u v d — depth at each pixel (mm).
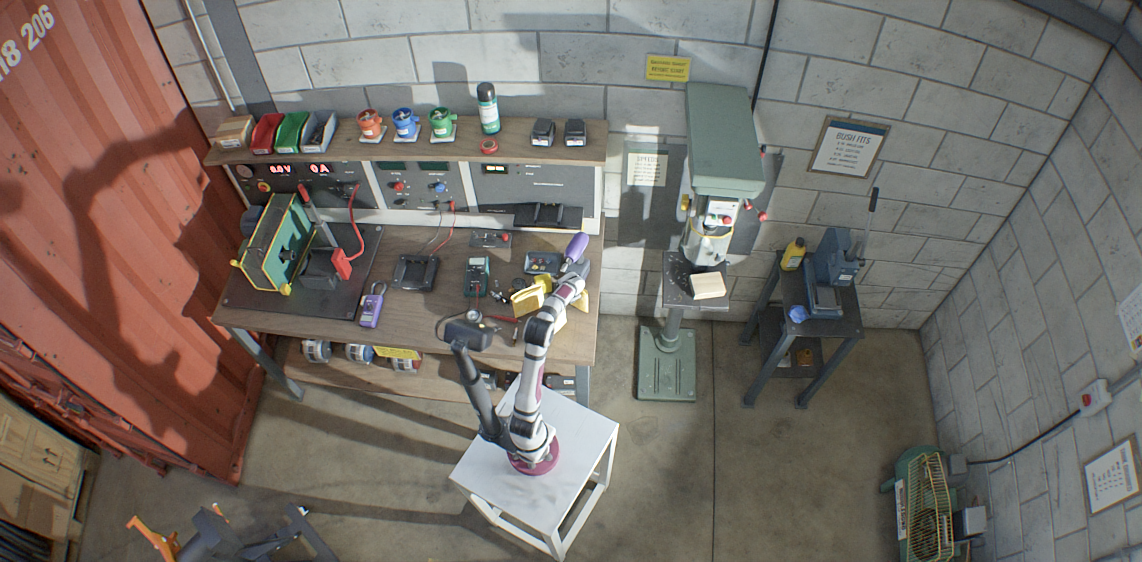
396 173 2122
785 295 2308
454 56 1834
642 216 2460
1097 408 1382
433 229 2379
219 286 2487
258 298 2163
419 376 2731
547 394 1940
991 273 2315
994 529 1950
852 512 2485
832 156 2050
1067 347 1673
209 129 2125
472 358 2791
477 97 1844
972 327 2466
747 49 1718
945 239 2379
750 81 1826
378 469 2644
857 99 1815
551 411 1904
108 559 2131
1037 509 1670
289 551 2352
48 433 2059
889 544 2364
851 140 1968
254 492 2516
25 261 1174
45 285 1277
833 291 2258
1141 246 1248
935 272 2594
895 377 2908
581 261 2165
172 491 2455
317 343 2676
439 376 2733
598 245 2327
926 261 2528
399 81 1930
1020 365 2004
